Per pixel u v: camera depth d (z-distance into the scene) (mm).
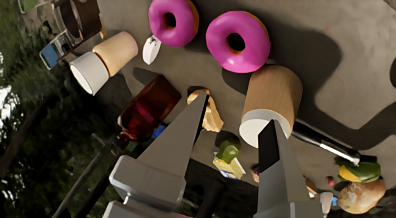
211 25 213
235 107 363
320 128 271
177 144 64
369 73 143
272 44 218
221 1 206
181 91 422
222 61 243
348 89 185
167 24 265
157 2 218
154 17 240
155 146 60
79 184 3189
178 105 480
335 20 136
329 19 141
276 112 188
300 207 51
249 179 643
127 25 335
